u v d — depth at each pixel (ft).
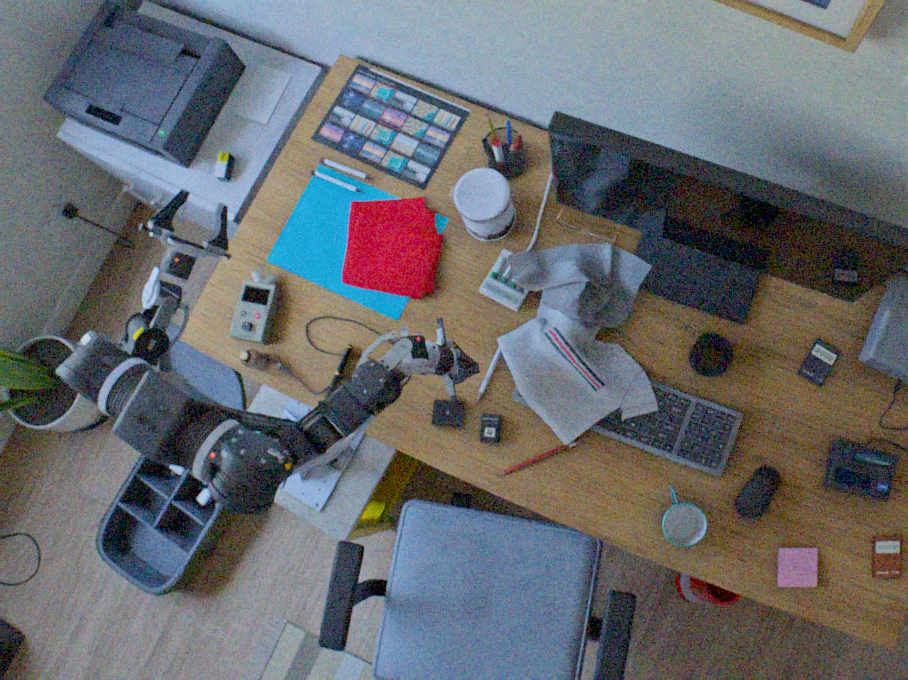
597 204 4.938
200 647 6.703
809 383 5.185
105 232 7.821
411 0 4.880
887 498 4.818
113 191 7.790
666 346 5.275
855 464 4.895
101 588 6.857
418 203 5.585
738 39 3.854
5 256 6.596
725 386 5.184
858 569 4.776
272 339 5.285
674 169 4.027
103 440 7.341
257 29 6.466
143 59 6.002
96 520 7.075
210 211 6.124
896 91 3.677
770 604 4.715
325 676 6.630
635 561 7.022
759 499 4.821
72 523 7.057
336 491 5.774
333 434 4.316
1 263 6.574
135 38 6.023
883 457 4.633
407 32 5.342
